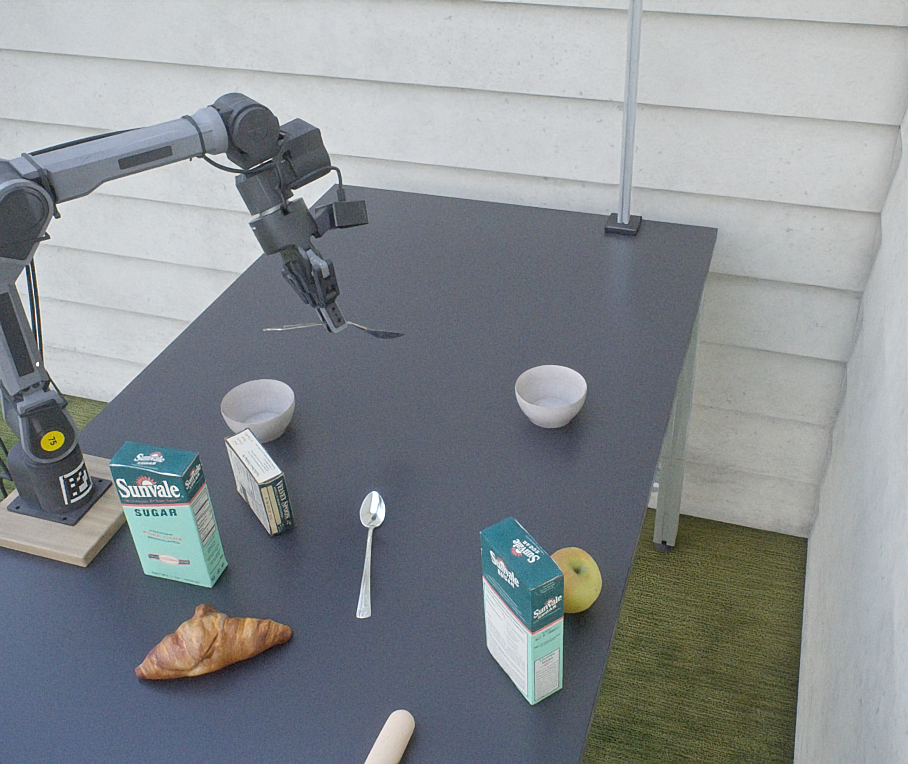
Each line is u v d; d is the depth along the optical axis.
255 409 1.375
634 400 1.388
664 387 1.412
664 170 1.865
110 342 2.623
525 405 1.316
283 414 1.305
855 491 1.569
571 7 1.759
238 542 1.177
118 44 2.080
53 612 1.094
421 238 1.808
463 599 1.095
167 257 2.380
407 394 1.413
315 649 1.043
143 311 2.510
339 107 2.012
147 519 1.072
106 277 2.495
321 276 1.187
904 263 1.439
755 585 2.152
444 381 1.437
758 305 1.974
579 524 1.188
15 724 0.976
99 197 2.358
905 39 1.619
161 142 1.075
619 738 1.851
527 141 1.922
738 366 2.071
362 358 1.491
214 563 1.112
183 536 1.073
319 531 1.189
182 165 2.219
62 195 1.029
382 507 1.209
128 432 1.356
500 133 1.931
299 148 1.193
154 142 1.071
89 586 1.125
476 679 1.007
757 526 2.289
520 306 1.603
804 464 2.153
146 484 1.042
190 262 2.366
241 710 0.983
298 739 0.955
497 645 0.998
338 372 1.462
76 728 0.971
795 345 1.990
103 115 2.199
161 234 2.353
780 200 1.825
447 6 1.827
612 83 1.800
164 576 1.127
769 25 1.672
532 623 0.906
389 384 1.434
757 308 1.977
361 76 1.945
